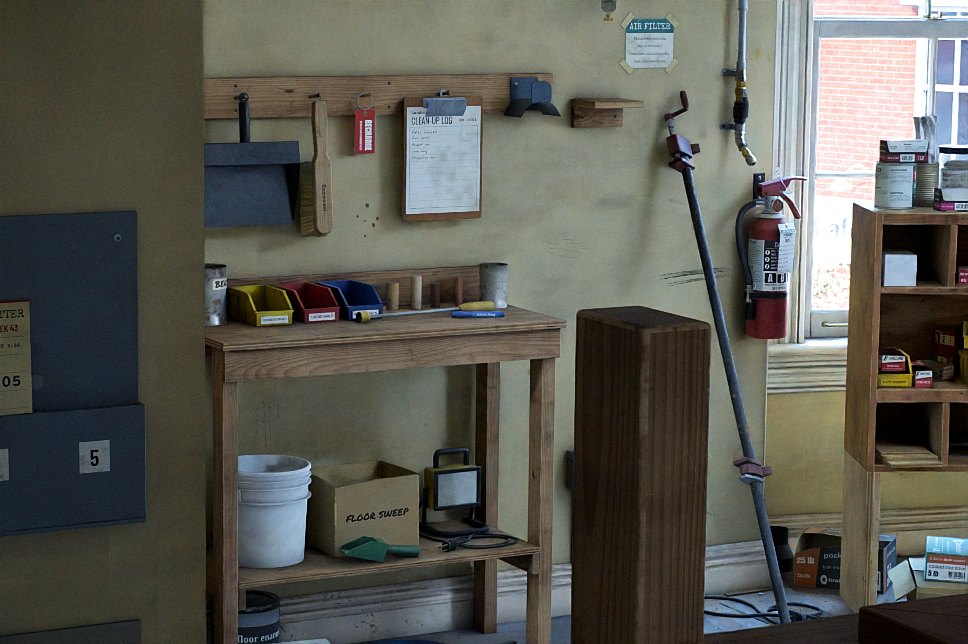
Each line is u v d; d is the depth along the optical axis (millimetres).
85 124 2347
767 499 7412
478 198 6480
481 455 6564
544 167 6620
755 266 6892
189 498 2449
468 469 6463
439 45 6425
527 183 6602
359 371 5986
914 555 7537
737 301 6970
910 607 1244
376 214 6405
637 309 1200
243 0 6154
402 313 6198
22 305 2336
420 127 6372
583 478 1201
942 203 6655
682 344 1155
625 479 1167
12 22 2301
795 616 6753
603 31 6649
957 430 7016
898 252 6697
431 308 6398
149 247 2394
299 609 6435
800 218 7288
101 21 2341
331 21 6273
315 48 6262
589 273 6730
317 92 6259
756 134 6924
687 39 6776
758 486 6364
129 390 2400
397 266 6454
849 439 6933
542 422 6270
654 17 6717
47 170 2336
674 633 1175
